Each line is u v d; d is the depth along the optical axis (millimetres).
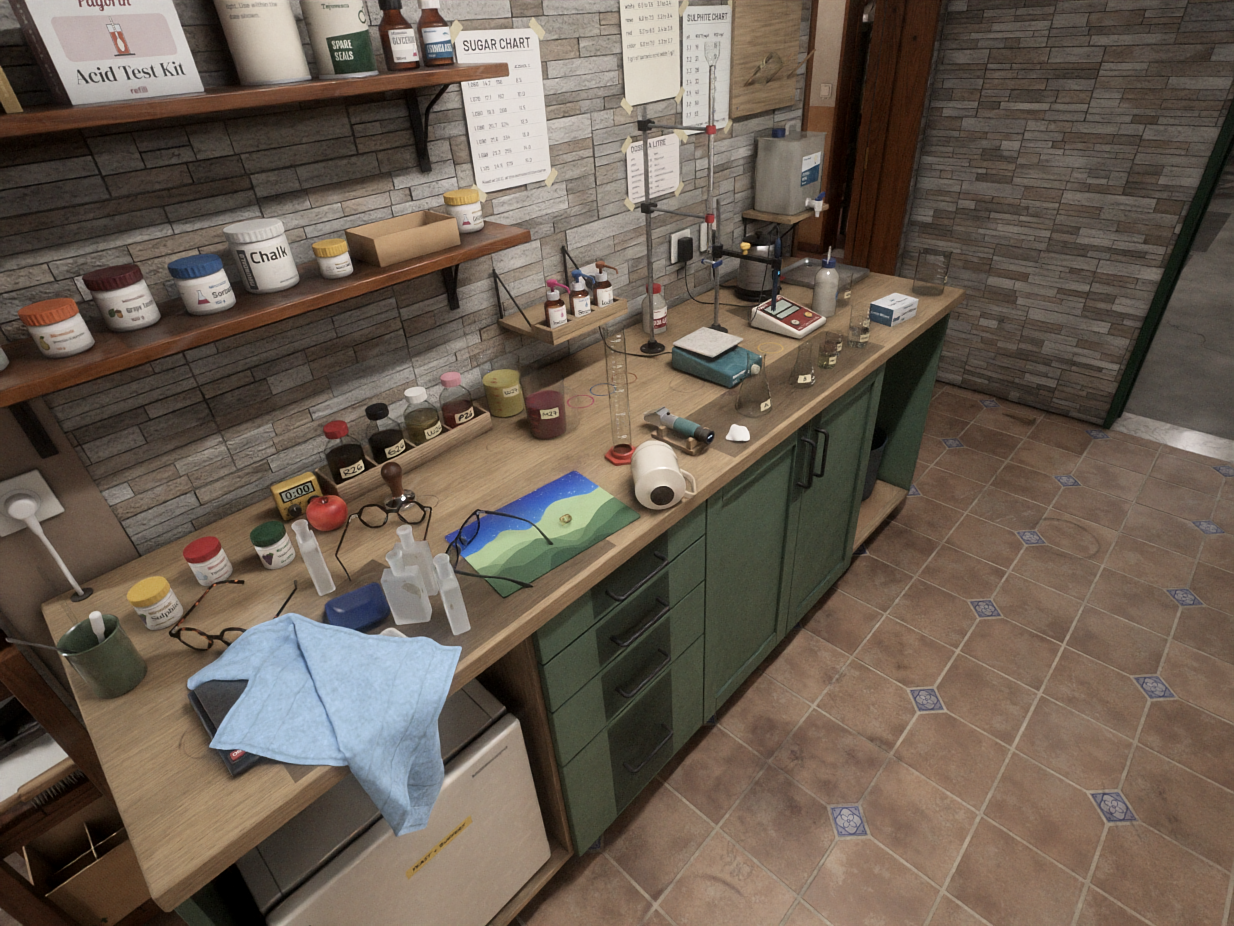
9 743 1667
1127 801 1586
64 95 825
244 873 968
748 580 1605
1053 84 2547
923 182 3023
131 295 941
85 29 809
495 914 1328
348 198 1232
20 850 1429
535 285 1629
